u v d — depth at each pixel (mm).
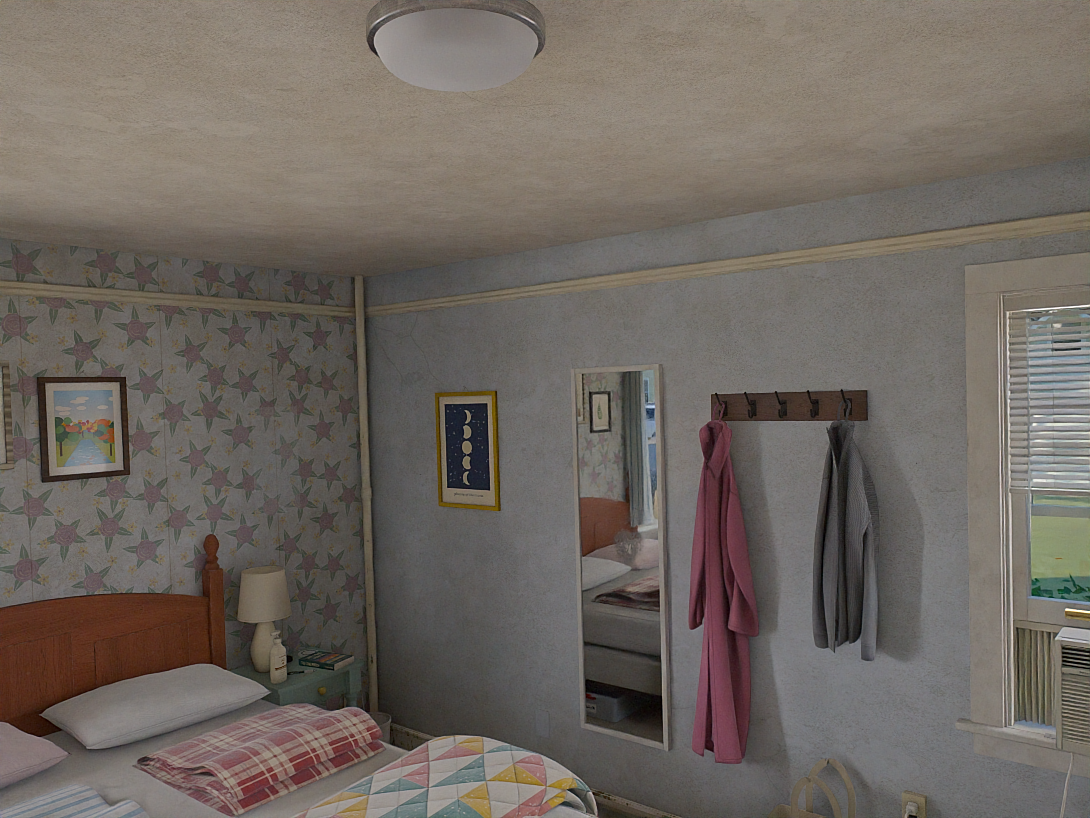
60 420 3218
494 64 1401
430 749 2593
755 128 2040
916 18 1452
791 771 3012
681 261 3201
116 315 3392
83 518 3290
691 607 3094
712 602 3002
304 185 2454
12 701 3028
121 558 3403
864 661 2836
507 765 2436
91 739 2788
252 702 3330
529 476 3709
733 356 3085
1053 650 2546
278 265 3878
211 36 1441
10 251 3095
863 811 2859
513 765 2437
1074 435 2421
